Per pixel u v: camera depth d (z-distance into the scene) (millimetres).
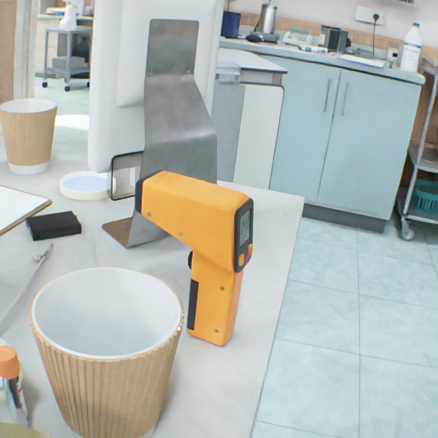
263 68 1372
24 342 418
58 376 281
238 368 431
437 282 2143
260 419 1323
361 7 2491
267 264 606
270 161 1407
